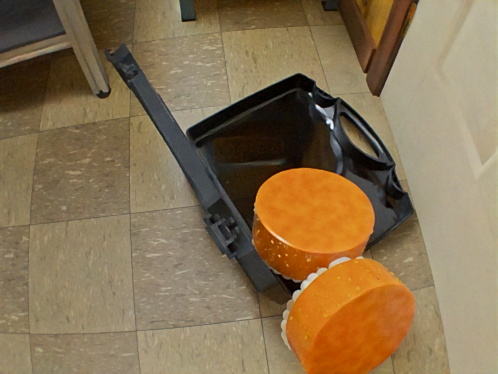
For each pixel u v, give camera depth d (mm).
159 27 1003
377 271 575
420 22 654
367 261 600
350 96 916
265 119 882
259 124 876
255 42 980
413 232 782
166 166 835
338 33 1001
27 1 744
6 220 778
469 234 595
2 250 750
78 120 882
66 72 943
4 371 643
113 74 937
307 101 904
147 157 844
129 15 1025
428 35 637
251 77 933
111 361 672
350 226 640
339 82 932
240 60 955
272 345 693
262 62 953
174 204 801
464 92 568
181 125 877
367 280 550
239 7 1035
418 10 651
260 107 895
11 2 748
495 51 464
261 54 964
